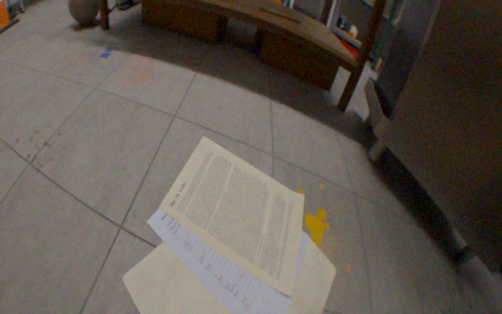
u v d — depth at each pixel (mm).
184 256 332
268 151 507
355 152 547
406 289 242
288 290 291
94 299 275
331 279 300
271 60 842
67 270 294
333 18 1645
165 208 386
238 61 833
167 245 342
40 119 517
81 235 336
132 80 662
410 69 303
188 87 658
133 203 389
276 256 335
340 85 890
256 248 345
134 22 1058
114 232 349
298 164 487
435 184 275
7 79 659
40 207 356
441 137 237
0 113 525
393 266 290
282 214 390
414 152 333
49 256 302
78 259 309
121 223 361
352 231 364
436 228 327
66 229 339
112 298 280
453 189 213
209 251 340
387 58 501
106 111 554
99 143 478
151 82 661
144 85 647
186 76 702
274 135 550
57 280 281
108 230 350
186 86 661
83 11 925
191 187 421
